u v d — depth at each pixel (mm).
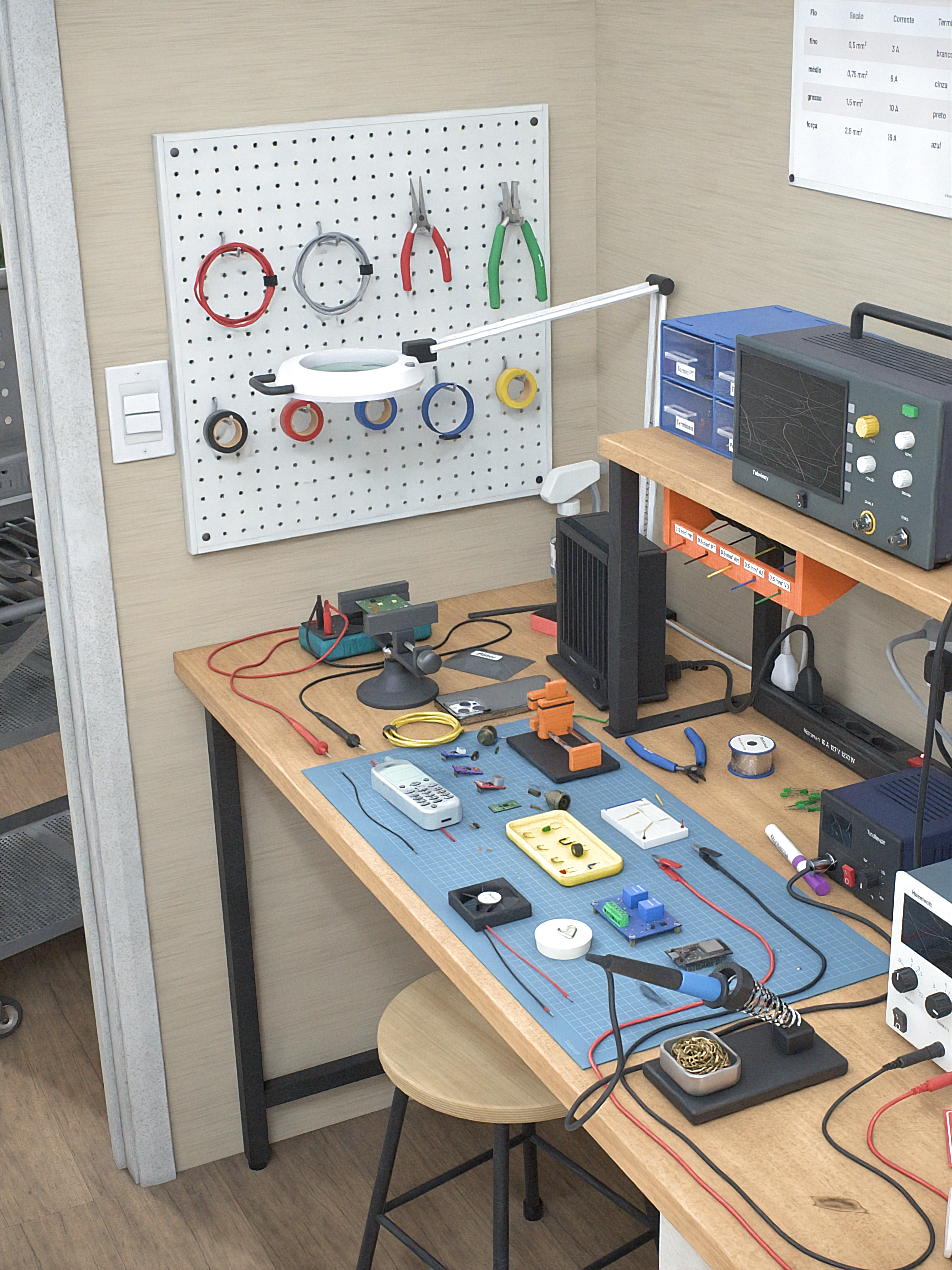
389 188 2303
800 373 1691
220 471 2328
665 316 2315
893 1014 1546
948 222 1842
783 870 1827
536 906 1772
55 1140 2752
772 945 1695
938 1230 1332
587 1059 1537
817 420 1681
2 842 3337
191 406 2283
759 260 2148
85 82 2121
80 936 3296
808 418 1693
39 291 2168
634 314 2427
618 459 1983
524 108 2347
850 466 1648
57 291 2172
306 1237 2539
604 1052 1546
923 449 1554
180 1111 2644
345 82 2257
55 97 2098
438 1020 2223
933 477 1550
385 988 2733
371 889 1865
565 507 2519
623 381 2486
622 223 2410
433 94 2312
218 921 2569
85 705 2366
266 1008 2652
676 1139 1439
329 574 2468
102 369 2241
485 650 2373
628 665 2097
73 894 3157
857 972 1649
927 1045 1519
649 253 2364
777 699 2128
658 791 1989
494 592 2571
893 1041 1552
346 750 2110
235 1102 2682
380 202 2304
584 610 2223
